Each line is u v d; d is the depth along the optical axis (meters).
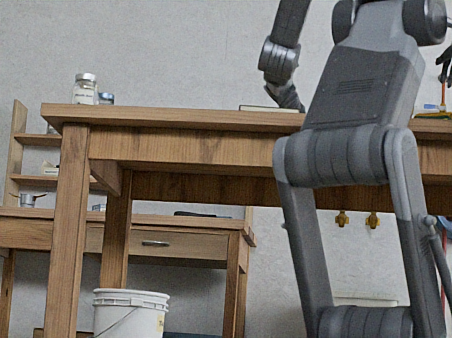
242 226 4.516
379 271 4.951
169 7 5.326
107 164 3.204
